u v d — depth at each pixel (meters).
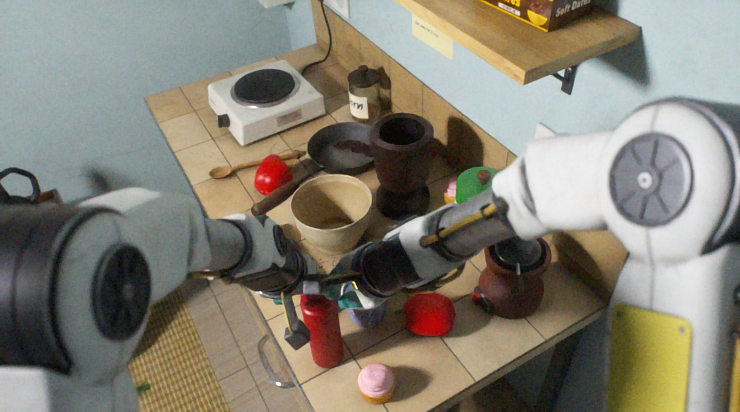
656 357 0.304
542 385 1.252
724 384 0.285
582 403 1.218
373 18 1.364
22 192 1.812
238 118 1.353
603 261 0.961
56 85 1.668
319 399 0.901
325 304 0.823
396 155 1.045
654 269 0.305
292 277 0.642
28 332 0.251
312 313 0.830
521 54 0.684
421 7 0.795
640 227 0.304
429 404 0.884
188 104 1.538
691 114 0.279
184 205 0.385
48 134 1.743
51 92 1.672
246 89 1.420
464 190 1.042
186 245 0.384
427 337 0.970
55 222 0.265
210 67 1.884
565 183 0.365
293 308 0.671
